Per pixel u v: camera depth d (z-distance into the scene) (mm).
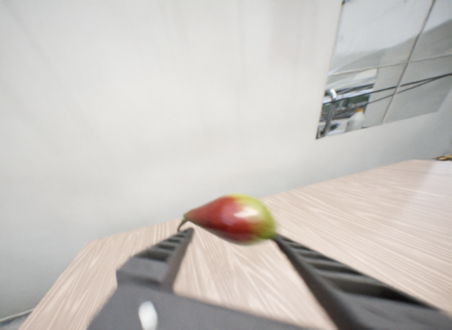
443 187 452
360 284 56
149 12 367
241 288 283
